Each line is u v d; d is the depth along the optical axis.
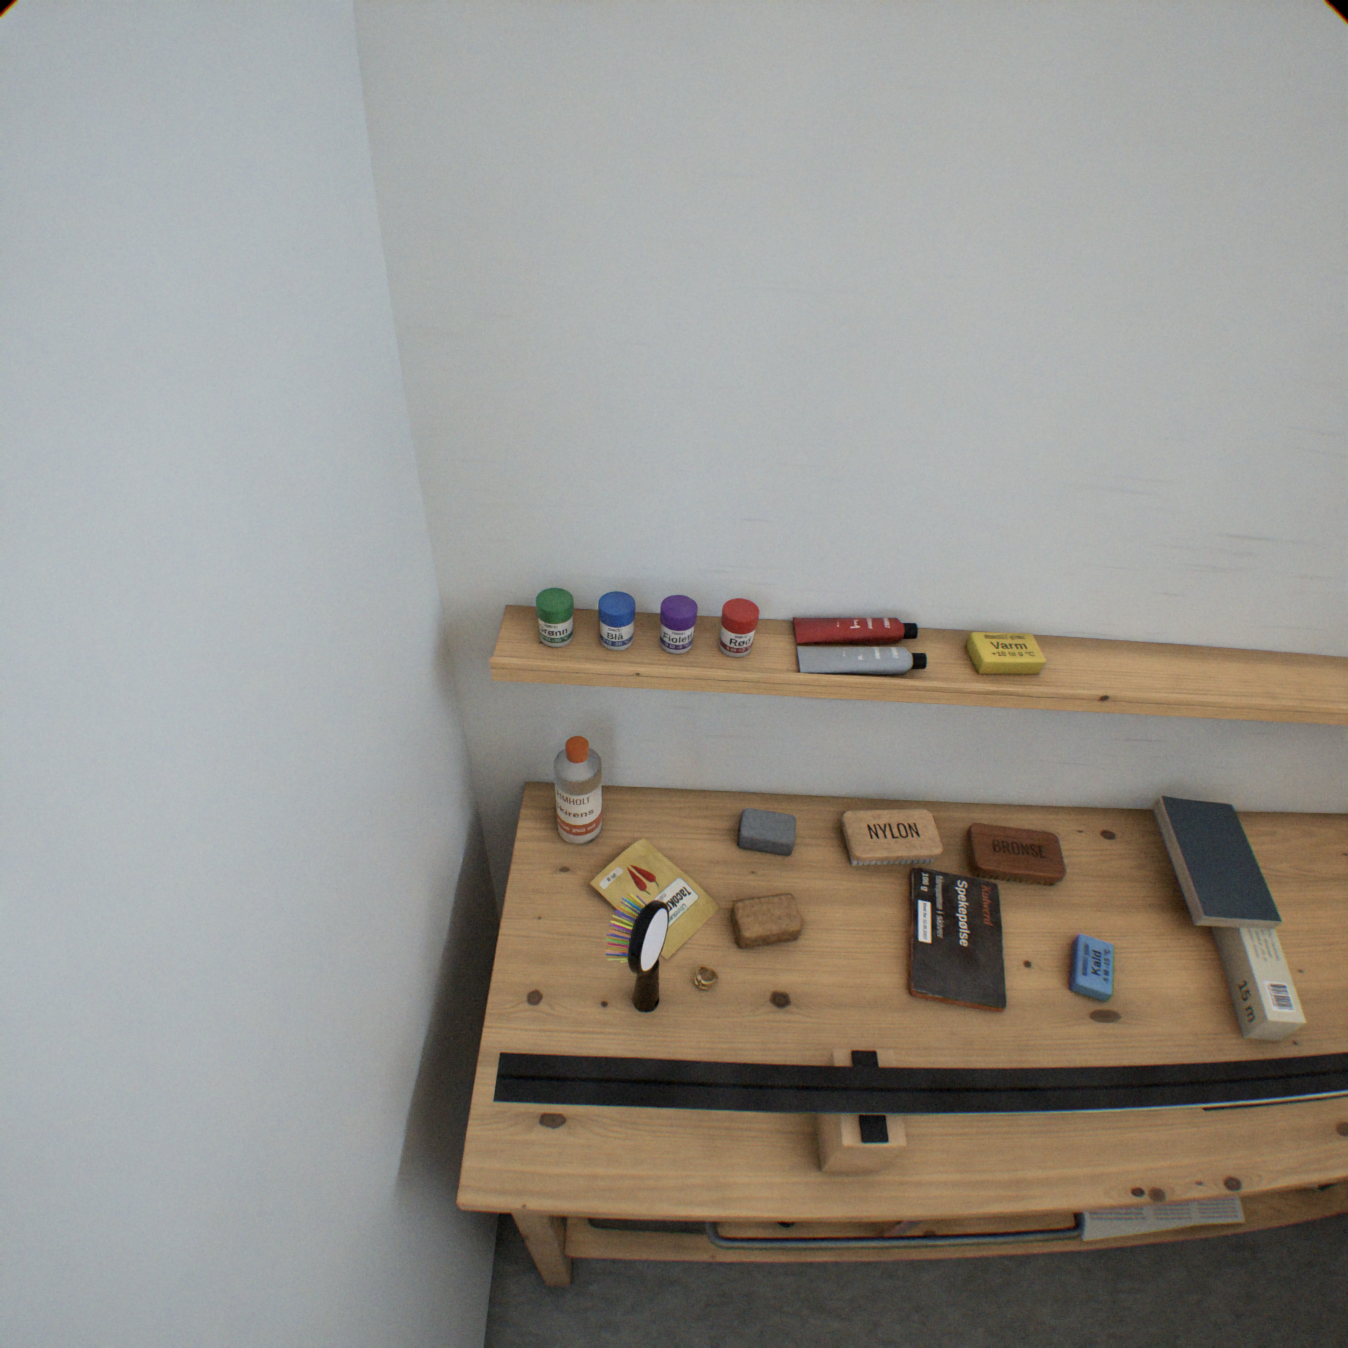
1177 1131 0.798
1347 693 0.847
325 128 0.477
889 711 0.975
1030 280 0.616
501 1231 1.431
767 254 0.610
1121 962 0.939
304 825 0.533
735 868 1.005
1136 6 0.473
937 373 0.675
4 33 0.203
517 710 0.984
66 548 0.287
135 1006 0.341
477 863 1.140
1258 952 0.896
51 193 0.253
